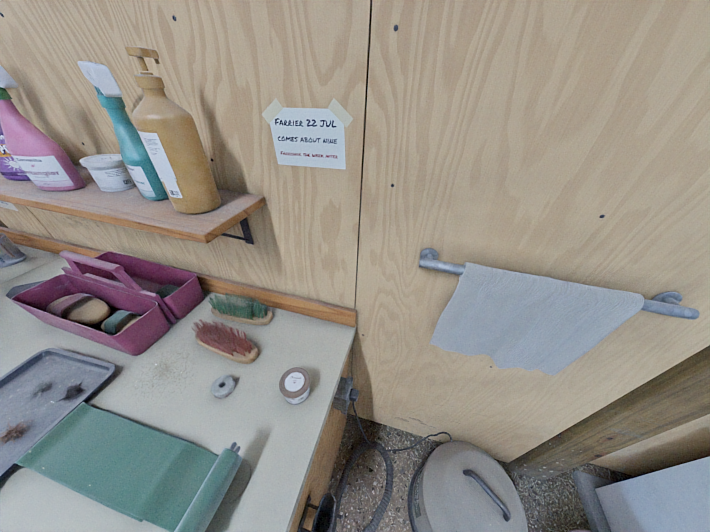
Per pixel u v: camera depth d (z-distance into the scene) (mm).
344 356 664
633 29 282
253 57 395
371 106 395
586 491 1075
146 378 589
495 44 317
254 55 393
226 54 402
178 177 414
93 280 687
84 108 535
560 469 1001
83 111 541
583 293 446
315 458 637
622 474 1165
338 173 477
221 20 376
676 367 586
